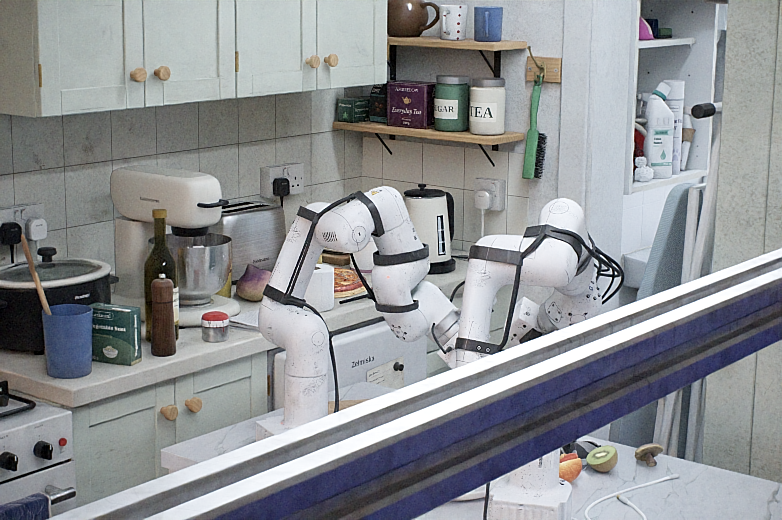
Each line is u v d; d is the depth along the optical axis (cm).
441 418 29.8
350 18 389.0
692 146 462.7
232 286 384.1
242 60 357.6
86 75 320.5
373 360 363.3
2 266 328.3
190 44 344.0
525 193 417.6
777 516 246.5
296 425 261.0
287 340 259.2
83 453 299.1
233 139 406.5
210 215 342.0
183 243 357.0
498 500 228.4
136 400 309.0
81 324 297.7
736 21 272.8
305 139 430.6
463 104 413.8
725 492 257.3
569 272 230.7
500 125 407.6
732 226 279.8
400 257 265.9
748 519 245.0
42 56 309.4
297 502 26.3
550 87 407.7
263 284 364.4
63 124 358.4
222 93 353.6
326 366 261.2
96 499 304.6
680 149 449.6
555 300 255.2
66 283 315.1
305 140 430.7
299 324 258.0
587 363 34.3
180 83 342.2
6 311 313.6
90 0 318.5
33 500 278.2
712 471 267.8
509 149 419.4
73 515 24.3
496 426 32.3
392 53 439.8
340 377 353.7
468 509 248.0
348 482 27.5
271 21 364.9
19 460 282.9
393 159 445.6
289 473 26.4
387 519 28.6
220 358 324.7
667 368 38.0
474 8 402.9
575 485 259.9
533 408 32.6
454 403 30.7
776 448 281.3
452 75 417.9
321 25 379.1
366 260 398.6
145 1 330.2
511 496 230.0
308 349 257.7
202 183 339.6
